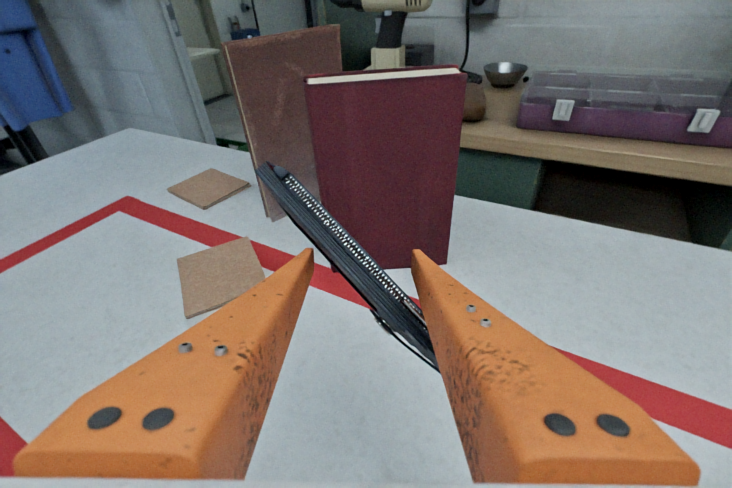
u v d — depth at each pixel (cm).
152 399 6.0
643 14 76.8
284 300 10.7
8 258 52.6
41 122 238.1
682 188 85.9
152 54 154.0
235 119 357.2
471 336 8.5
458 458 28.4
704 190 73.1
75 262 51.0
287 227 54.9
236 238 53.4
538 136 63.4
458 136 36.0
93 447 5.1
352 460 28.7
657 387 32.0
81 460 5.1
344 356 36.3
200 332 8.4
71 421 5.6
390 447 29.3
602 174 94.4
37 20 178.4
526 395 6.3
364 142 35.8
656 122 57.3
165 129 178.5
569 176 94.6
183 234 55.0
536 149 62.6
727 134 54.5
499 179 70.0
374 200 39.8
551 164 100.4
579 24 82.7
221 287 44.3
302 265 14.0
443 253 45.0
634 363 33.9
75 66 184.9
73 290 46.4
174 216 59.2
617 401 6.2
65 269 49.9
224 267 47.2
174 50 161.7
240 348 7.7
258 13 427.2
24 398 34.6
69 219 60.4
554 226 51.3
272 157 51.2
